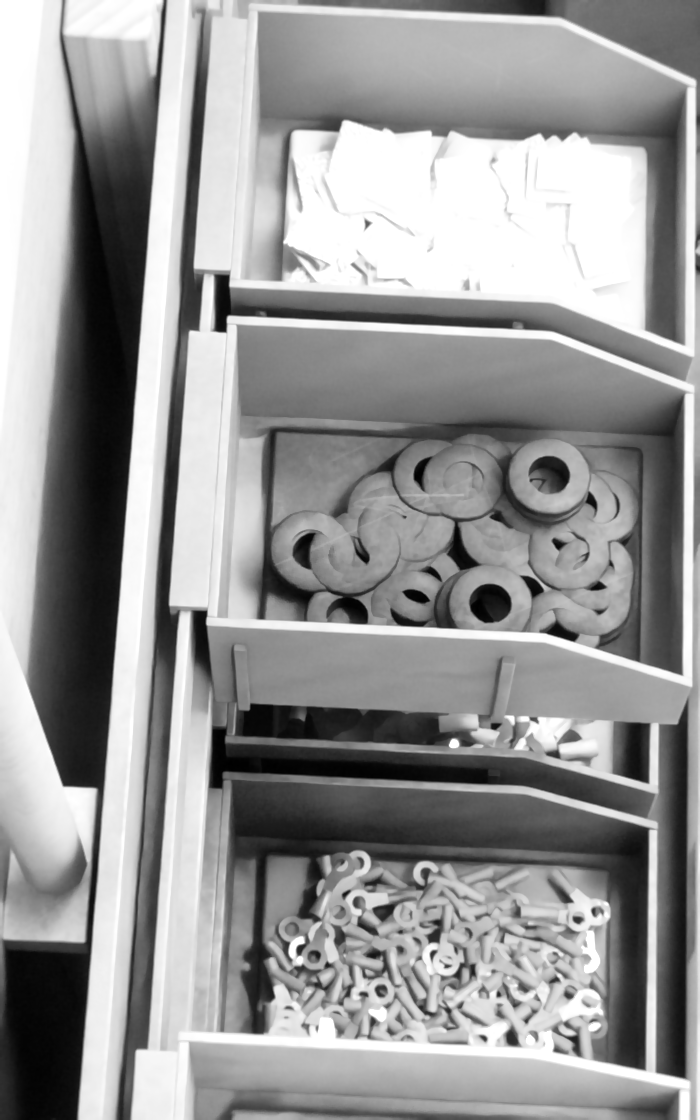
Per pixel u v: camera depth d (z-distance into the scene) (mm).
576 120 1028
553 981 1044
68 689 1009
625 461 985
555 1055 853
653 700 940
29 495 888
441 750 1005
